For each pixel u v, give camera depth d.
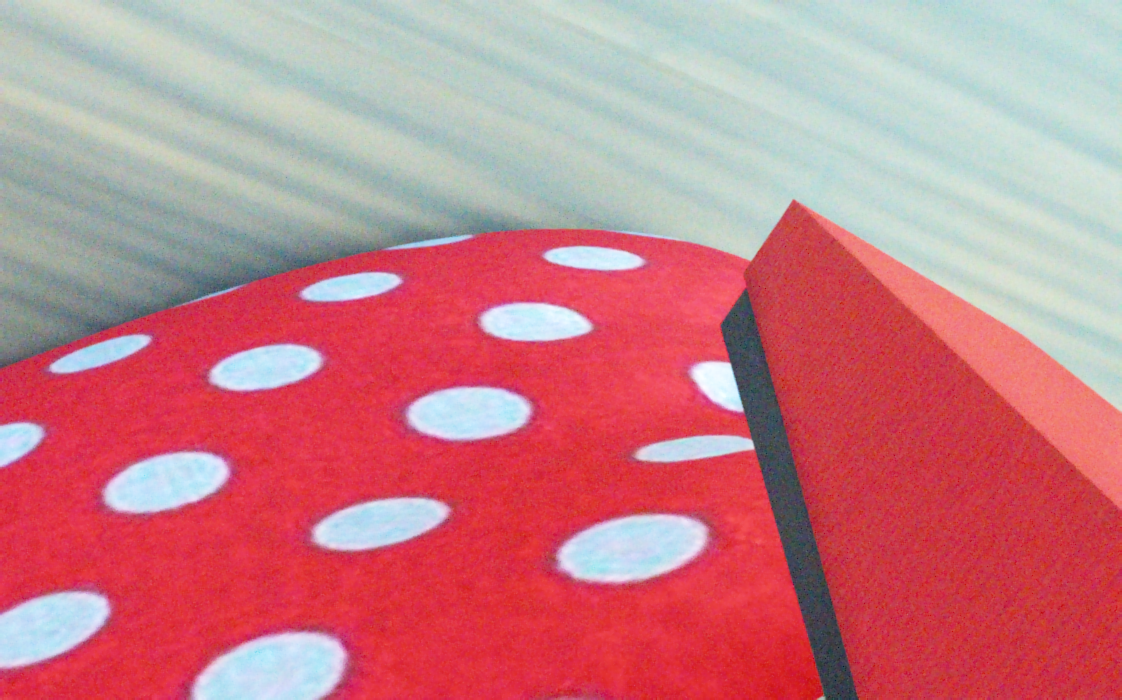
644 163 0.134
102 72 0.122
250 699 0.068
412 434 0.089
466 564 0.074
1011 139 0.141
